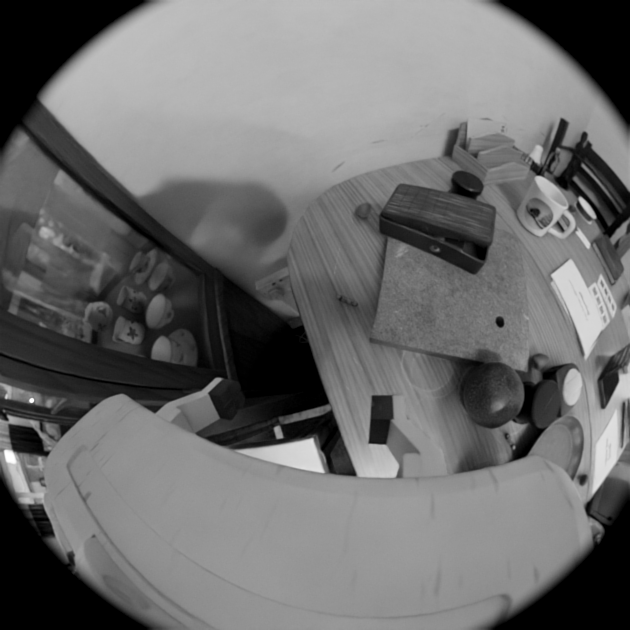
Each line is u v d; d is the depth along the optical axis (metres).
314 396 0.962
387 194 0.330
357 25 0.080
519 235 0.245
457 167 0.322
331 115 0.252
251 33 0.076
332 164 0.356
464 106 0.225
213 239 0.429
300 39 0.104
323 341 0.272
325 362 0.263
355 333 0.266
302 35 0.097
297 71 0.160
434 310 0.222
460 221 0.184
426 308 0.225
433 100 0.223
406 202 0.222
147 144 0.173
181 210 0.323
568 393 0.125
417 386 0.227
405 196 0.226
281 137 0.271
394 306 0.235
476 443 0.181
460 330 0.207
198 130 0.201
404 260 0.251
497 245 0.224
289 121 0.246
